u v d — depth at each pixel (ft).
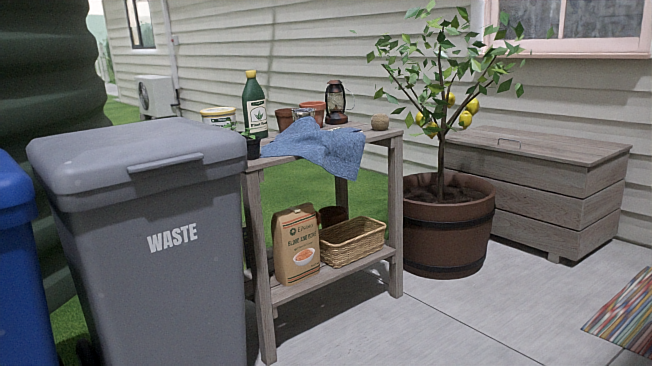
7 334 3.444
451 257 6.984
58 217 4.173
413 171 11.604
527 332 5.868
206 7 18.276
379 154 12.434
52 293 6.904
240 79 17.436
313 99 14.168
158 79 21.221
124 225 3.735
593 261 7.470
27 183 3.246
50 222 6.860
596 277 7.010
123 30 27.049
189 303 4.317
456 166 8.574
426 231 6.895
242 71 17.202
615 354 5.401
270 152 5.228
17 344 3.508
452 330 5.989
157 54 23.575
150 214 3.842
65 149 3.789
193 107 21.549
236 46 17.125
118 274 3.820
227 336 4.702
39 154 3.896
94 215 3.570
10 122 6.168
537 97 8.698
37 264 3.491
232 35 17.161
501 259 7.699
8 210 3.183
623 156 7.461
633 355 5.369
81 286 4.261
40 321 3.576
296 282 5.743
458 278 7.177
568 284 6.869
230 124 5.233
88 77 8.392
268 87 16.039
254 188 4.895
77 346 5.098
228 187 4.221
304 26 13.698
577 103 8.159
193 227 4.119
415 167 11.522
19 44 6.293
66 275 7.168
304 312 6.556
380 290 6.996
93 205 3.488
